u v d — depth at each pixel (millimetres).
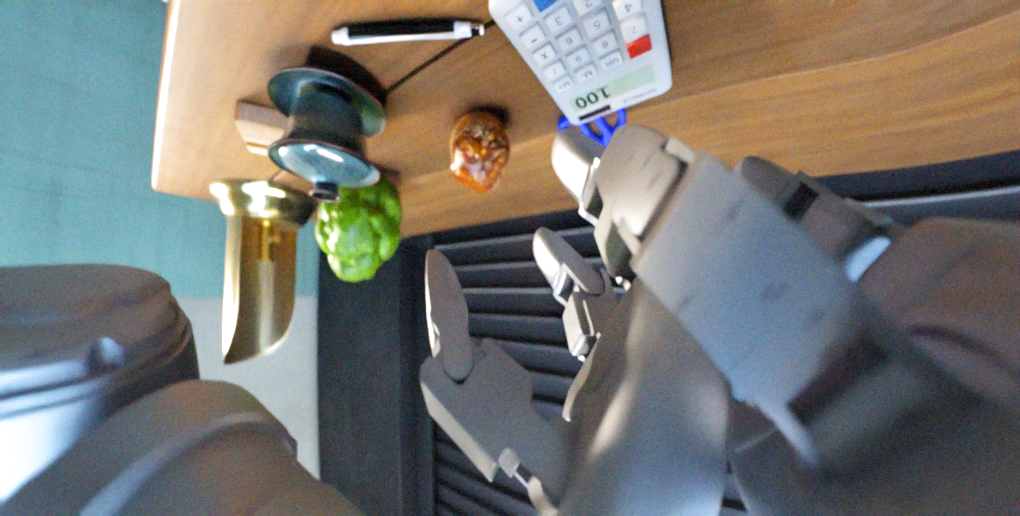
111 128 701
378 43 201
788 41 178
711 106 265
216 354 964
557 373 760
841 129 269
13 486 55
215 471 60
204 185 437
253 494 60
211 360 948
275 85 211
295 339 1238
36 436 55
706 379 66
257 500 59
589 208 137
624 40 179
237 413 75
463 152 271
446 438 987
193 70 199
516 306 849
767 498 57
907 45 162
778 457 59
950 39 157
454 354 92
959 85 192
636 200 75
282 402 1176
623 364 73
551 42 186
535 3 157
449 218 726
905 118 234
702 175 52
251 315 535
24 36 594
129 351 70
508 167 426
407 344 1011
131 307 78
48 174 611
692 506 56
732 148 343
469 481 925
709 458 59
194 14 154
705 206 53
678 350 70
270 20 170
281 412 1170
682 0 164
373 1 168
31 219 593
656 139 74
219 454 64
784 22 165
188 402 68
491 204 611
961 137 259
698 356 69
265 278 559
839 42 169
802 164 365
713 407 63
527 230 833
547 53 192
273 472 69
